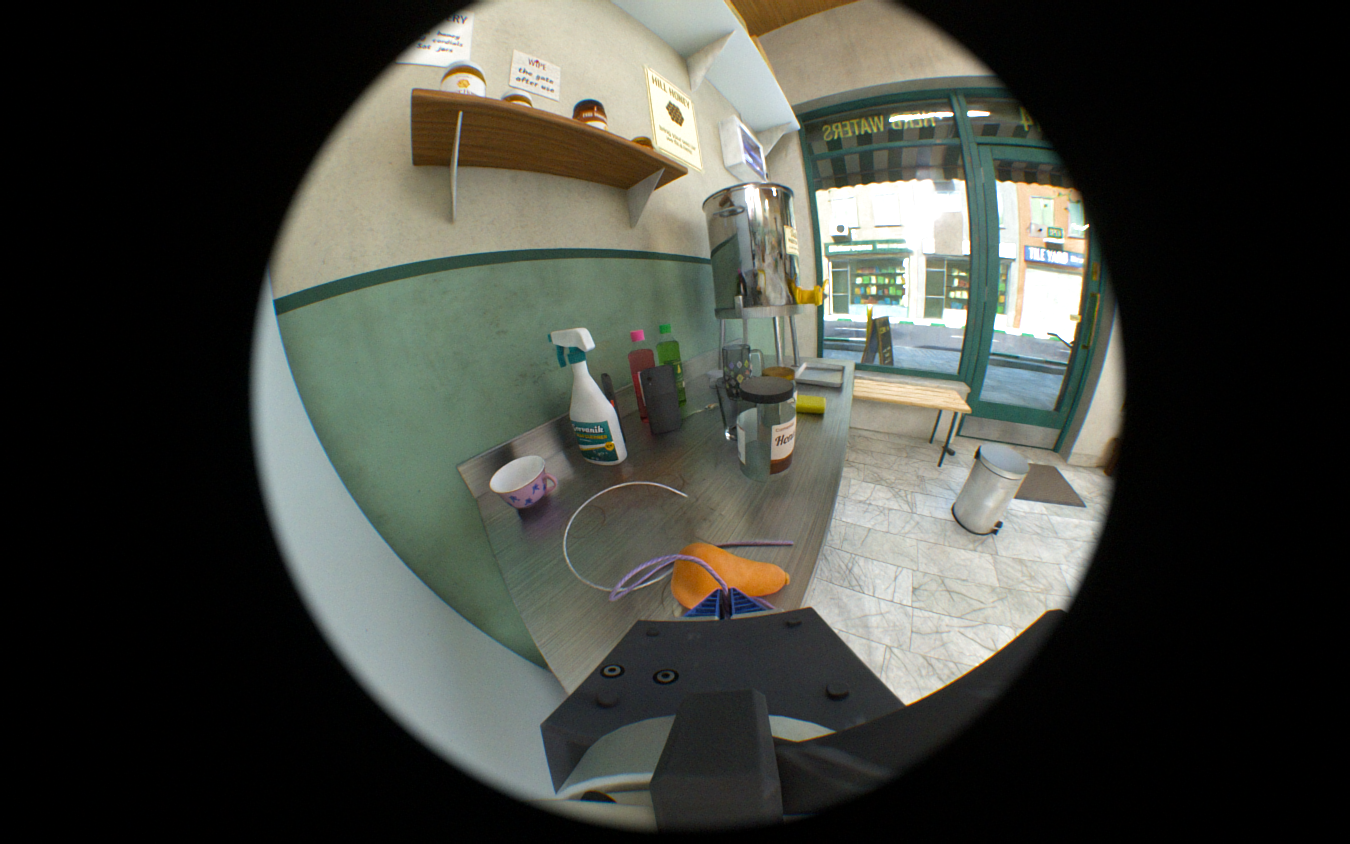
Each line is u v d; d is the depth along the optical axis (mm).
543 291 455
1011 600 324
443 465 327
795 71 913
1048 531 410
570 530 307
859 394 1335
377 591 132
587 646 160
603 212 528
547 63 273
